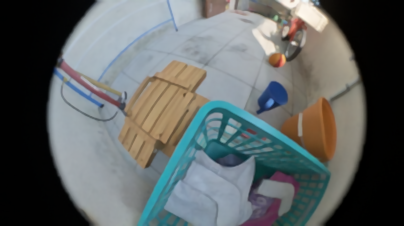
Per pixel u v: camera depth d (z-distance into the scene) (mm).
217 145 355
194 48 533
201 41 564
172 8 438
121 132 261
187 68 337
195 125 109
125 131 263
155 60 507
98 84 224
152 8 301
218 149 351
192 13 668
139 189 228
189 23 727
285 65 525
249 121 111
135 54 547
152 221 118
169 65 346
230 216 143
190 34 611
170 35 625
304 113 224
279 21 1221
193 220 159
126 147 246
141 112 284
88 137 173
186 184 176
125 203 117
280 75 480
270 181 214
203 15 818
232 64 484
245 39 601
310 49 355
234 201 166
